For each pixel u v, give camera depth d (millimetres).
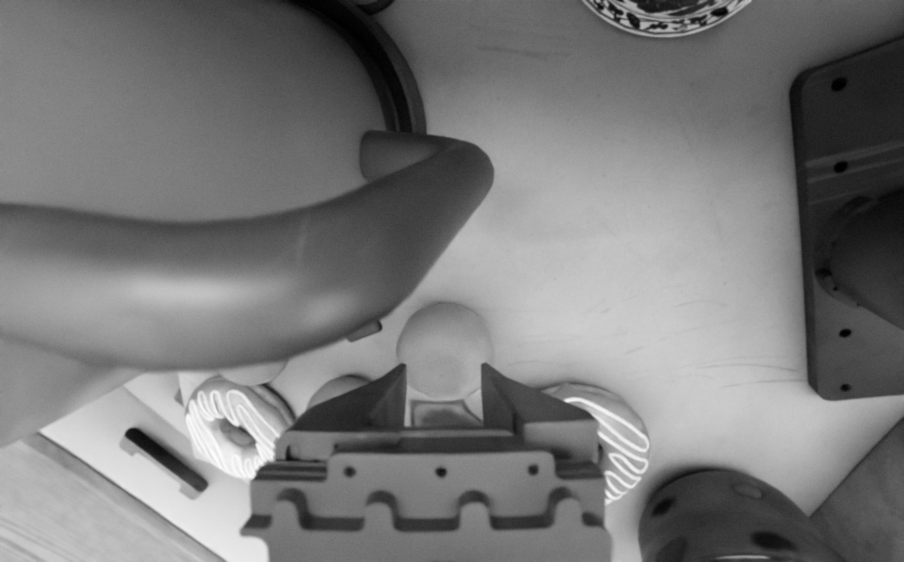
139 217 92
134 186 90
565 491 87
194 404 324
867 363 227
